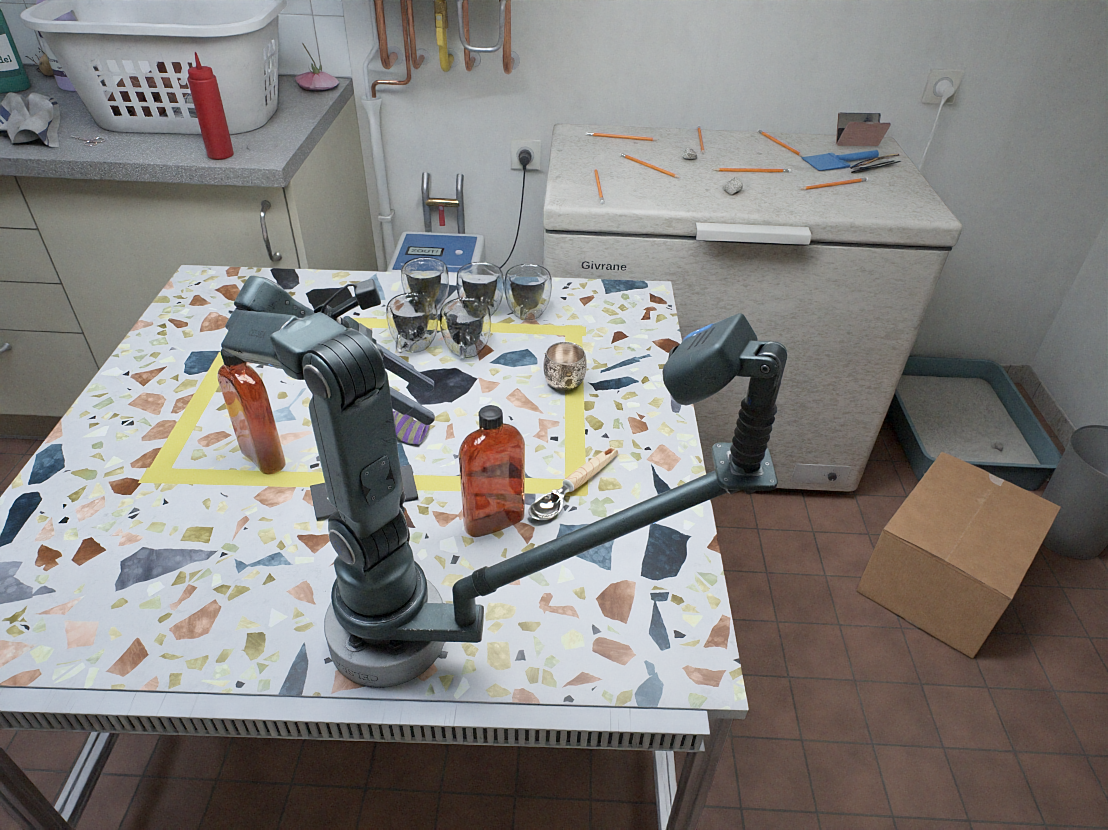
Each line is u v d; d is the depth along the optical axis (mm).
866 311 1807
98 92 1700
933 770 1624
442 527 1153
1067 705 1746
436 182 2297
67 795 1329
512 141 2197
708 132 2037
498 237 2403
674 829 1188
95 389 1377
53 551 1100
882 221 1667
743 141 1995
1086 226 2302
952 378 2585
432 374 1436
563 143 1952
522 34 2028
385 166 2272
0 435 2316
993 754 1654
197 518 1154
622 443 1305
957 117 2117
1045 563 2058
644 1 1966
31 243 1824
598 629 1025
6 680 947
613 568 1103
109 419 1317
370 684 947
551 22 2007
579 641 1010
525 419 1346
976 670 1808
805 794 1579
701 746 951
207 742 1629
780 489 2243
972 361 2561
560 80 2098
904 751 1654
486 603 1052
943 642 1860
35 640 990
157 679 953
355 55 2078
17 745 1613
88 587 1054
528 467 1255
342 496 786
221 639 998
